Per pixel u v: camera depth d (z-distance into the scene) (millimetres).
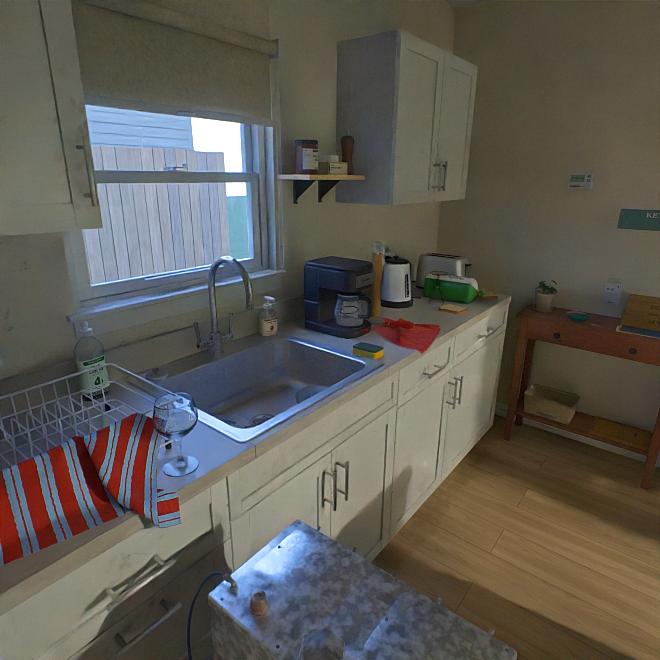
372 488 1623
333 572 818
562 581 1781
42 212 899
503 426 2887
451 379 2001
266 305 1742
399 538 1985
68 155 915
